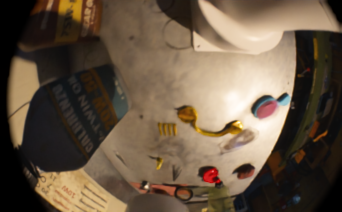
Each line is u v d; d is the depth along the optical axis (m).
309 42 0.715
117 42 0.166
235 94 0.200
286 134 1.401
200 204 0.475
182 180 0.330
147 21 0.153
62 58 0.150
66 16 0.058
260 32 0.080
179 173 0.289
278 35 0.087
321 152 0.836
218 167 0.294
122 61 0.181
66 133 0.060
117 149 0.278
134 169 0.317
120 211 0.241
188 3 0.139
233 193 0.420
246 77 0.186
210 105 0.211
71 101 0.075
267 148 0.266
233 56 0.173
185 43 0.169
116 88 0.162
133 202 0.074
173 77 0.192
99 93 0.122
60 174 0.097
